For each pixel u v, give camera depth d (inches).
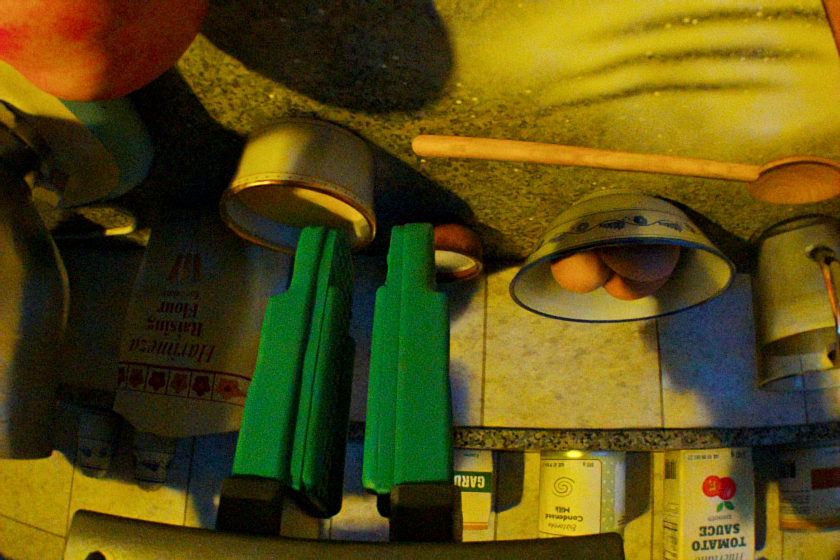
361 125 10.08
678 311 13.40
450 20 7.29
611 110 8.99
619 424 14.26
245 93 9.12
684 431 13.76
